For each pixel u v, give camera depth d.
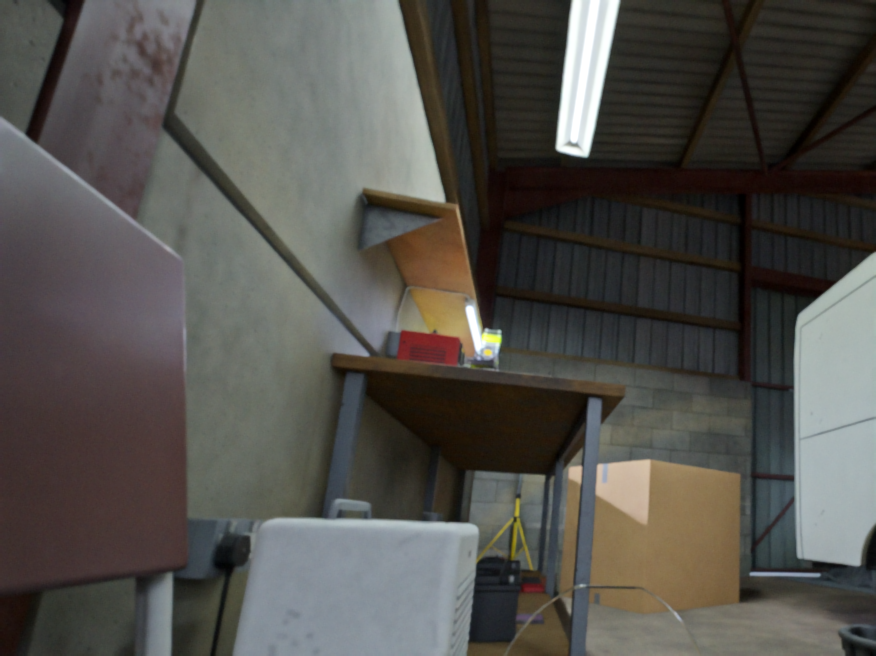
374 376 1.339
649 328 6.148
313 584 0.605
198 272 0.750
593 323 5.946
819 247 7.024
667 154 6.262
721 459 5.845
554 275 5.927
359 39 1.255
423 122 1.924
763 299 6.765
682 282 6.382
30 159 0.409
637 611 3.057
